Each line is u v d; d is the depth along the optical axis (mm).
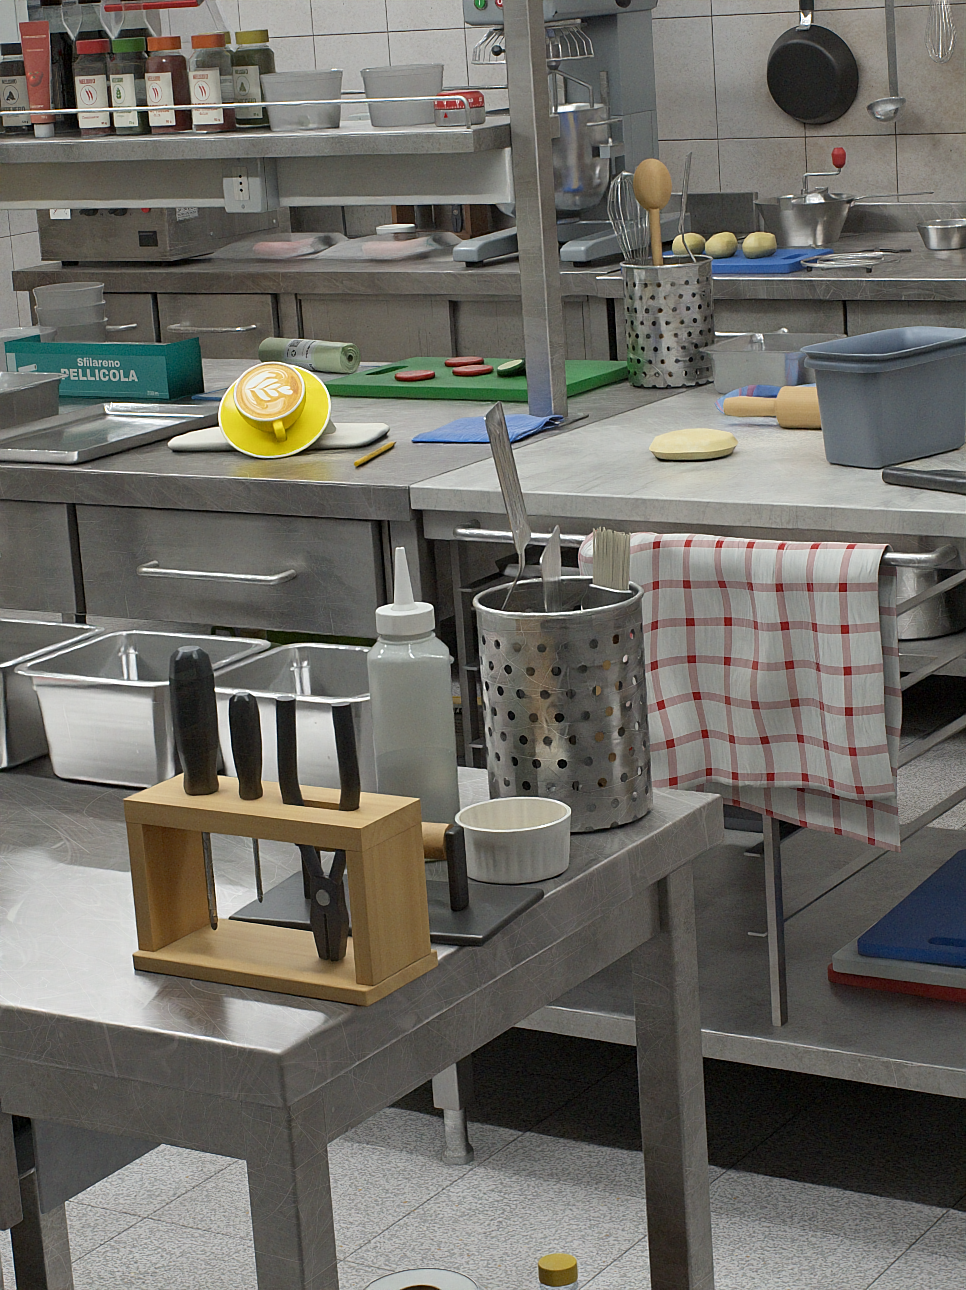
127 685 2457
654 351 4293
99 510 3921
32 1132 2116
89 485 3904
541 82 3926
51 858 2321
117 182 4300
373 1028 1969
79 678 2469
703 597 3399
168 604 3894
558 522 3553
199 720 2012
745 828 3638
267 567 3793
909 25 5978
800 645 3347
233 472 3807
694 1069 2402
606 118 5903
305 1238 1954
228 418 3927
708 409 4041
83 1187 2163
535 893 2131
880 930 3761
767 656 3357
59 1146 2137
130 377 4483
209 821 1994
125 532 3905
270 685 2501
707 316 4243
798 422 3822
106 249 6439
